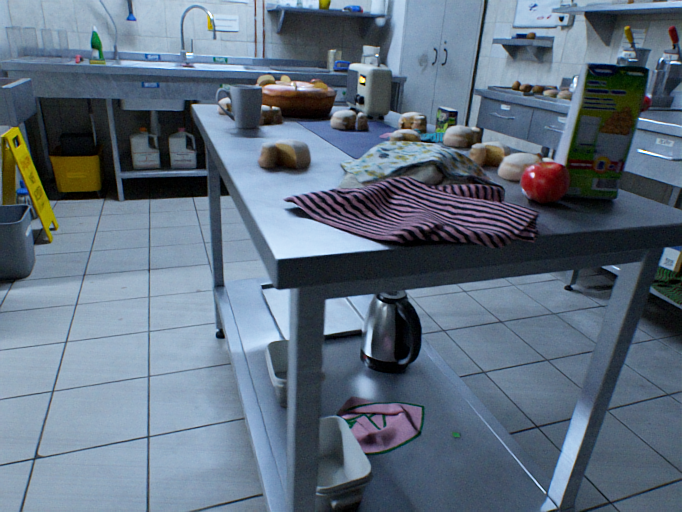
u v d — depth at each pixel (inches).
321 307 24.61
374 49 153.05
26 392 63.68
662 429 64.11
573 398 68.87
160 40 144.30
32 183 104.61
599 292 100.29
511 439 47.91
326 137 48.00
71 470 52.95
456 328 84.33
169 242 111.33
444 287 98.42
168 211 130.39
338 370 56.36
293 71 138.09
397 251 23.10
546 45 130.85
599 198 32.75
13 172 106.50
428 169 30.10
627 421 65.13
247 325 63.99
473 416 50.59
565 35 127.20
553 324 87.38
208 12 135.90
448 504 40.68
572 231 26.75
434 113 163.76
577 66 124.47
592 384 36.45
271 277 22.38
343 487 37.44
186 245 110.28
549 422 64.11
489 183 32.04
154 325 79.79
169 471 53.56
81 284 91.12
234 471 54.05
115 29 137.88
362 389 53.52
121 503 49.63
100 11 136.65
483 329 84.46
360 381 54.76
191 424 60.16
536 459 58.14
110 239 110.96
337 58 150.53
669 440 62.32
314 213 26.28
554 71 131.74
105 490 50.91
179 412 61.93
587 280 105.32
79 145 136.65
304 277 21.97
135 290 90.07
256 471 54.22
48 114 142.42
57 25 134.69
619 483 55.60
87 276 93.98
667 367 77.13
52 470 52.81
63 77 118.75
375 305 54.94
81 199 135.18
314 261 21.81
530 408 66.41
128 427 59.11
